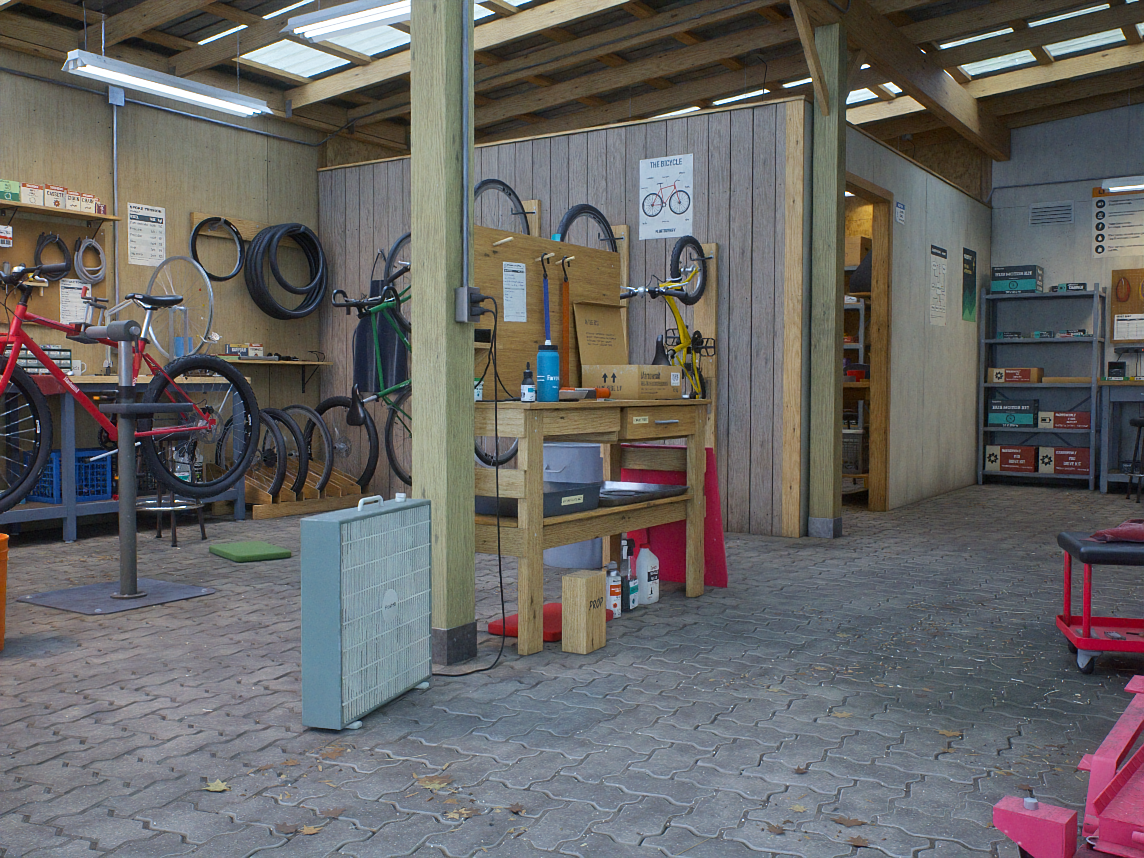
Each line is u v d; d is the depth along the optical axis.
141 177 6.926
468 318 3.318
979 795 2.296
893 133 9.664
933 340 8.362
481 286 3.897
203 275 6.548
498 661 3.401
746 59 7.897
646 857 1.992
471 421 3.424
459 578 3.393
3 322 6.184
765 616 4.090
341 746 2.596
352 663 2.729
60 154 6.470
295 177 7.984
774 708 2.911
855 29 6.290
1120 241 9.256
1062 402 9.550
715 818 2.171
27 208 6.163
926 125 9.504
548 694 3.039
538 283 4.189
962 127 8.469
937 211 8.366
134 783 2.354
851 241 10.127
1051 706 2.936
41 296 6.367
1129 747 2.094
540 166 7.057
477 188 6.600
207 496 5.040
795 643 3.654
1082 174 9.402
